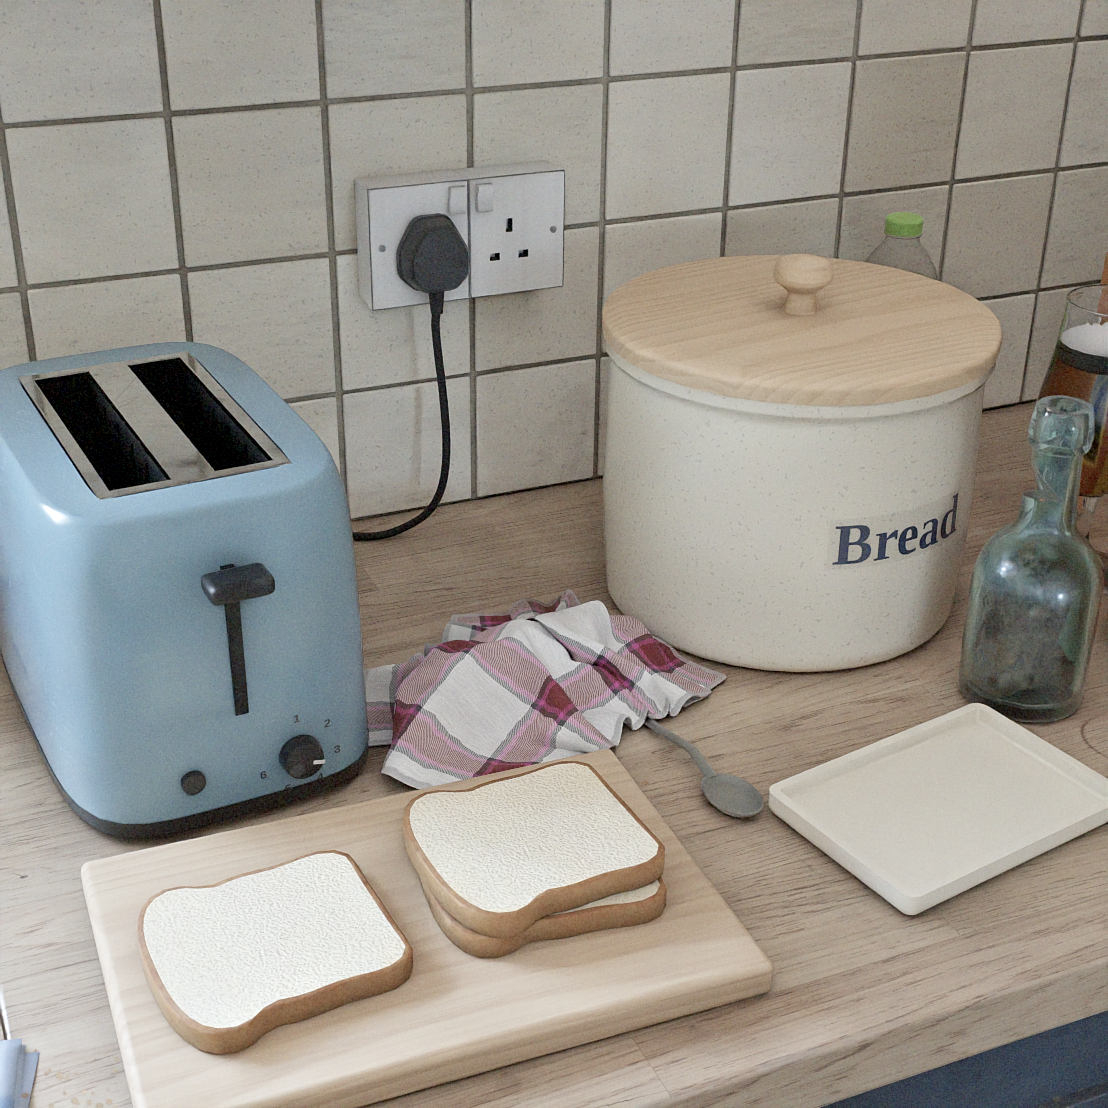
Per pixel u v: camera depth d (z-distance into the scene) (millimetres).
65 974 820
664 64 1207
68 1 1028
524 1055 766
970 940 850
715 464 1020
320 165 1135
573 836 846
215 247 1130
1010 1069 928
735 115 1248
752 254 1306
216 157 1105
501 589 1174
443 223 1134
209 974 772
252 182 1121
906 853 901
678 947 812
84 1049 775
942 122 1324
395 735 976
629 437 1070
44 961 828
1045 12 1320
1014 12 1308
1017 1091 940
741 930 823
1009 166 1370
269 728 909
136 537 838
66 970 822
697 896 846
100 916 828
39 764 978
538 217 1182
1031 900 878
